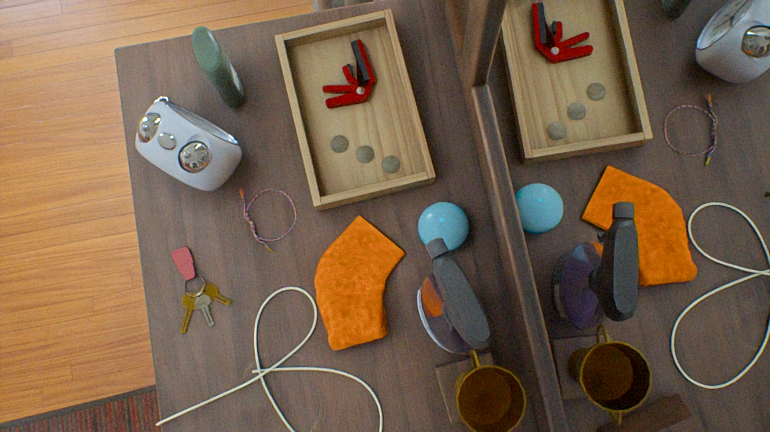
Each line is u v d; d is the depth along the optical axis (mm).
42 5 1832
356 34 879
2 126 1767
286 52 860
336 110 860
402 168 845
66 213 1722
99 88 1786
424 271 830
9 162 1748
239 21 1821
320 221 843
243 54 885
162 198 849
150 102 873
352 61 872
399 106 860
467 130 864
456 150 859
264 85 877
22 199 1730
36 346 1660
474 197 848
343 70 860
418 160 847
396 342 814
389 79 867
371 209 845
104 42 1811
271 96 874
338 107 860
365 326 784
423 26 892
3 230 1715
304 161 821
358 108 860
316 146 851
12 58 1803
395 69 870
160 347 814
